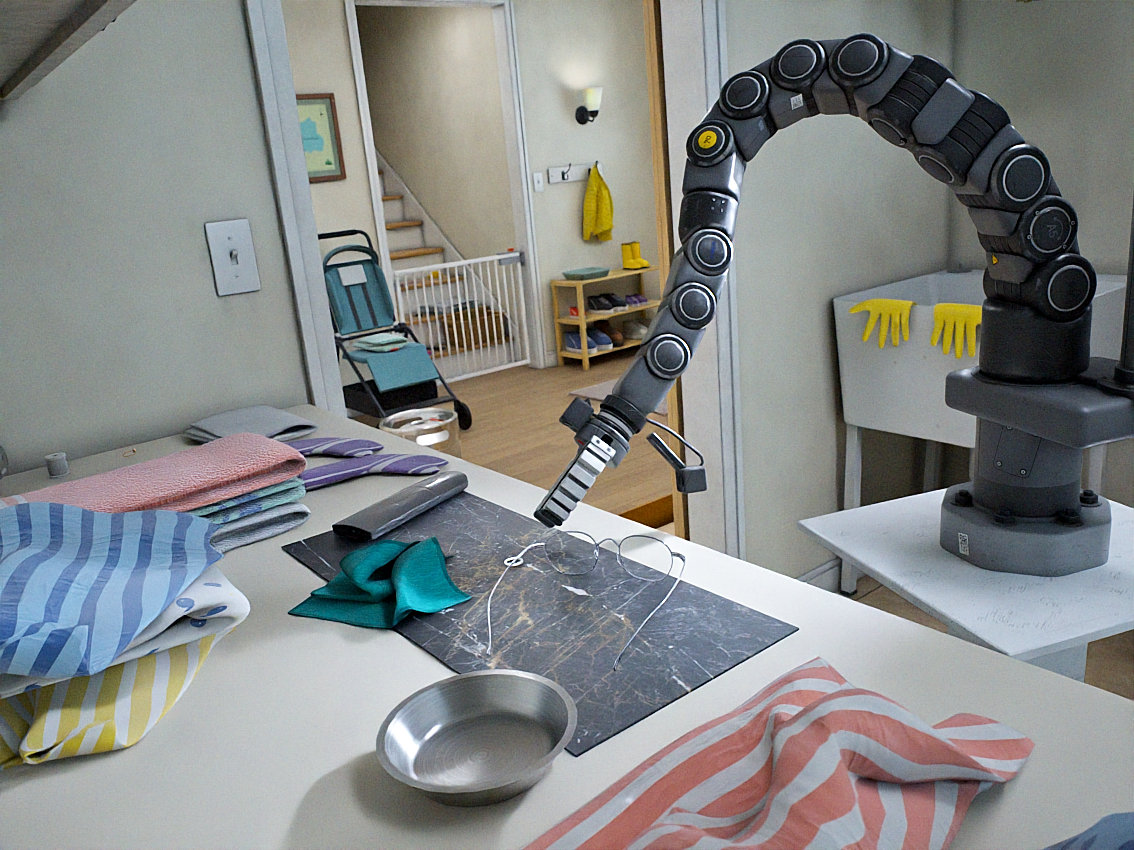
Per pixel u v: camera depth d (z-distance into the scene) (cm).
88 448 136.6
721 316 214.9
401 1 492.0
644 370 85.1
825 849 36.7
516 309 600.5
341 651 71.0
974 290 254.8
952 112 79.9
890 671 61.2
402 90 645.4
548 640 69.3
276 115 143.3
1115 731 52.8
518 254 573.3
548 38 552.7
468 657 68.0
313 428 134.9
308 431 134.0
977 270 262.6
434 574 79.5
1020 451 88.2
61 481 123.4
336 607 78.1
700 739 50.9
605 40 578.8
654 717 58.8
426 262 646.0
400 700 63.6
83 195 130.2
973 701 57.1
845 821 37.8
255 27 139.0
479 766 55.1
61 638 57.5
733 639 66.9
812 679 56.1
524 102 550.4
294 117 145.8
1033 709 55.6
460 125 598.9
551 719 57.6
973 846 45.4
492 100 564.4
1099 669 214.3
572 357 585.1
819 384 244.3
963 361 212.7
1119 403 78.9
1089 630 77.8
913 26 242.4
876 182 244.2
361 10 663.0
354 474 111.3
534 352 592.9
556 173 571.8
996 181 80.5
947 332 211.0
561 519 81.3
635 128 606.5
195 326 143.1
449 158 619.1
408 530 93.7
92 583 66.7
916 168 254.4
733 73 204.7
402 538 91.8
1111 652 220.6
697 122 204.2
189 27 134.7
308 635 74.1
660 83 211.1
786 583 75.0
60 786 57.3
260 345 150.0
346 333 471.7
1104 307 213.2
